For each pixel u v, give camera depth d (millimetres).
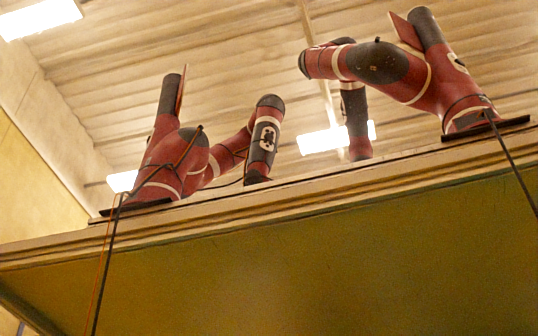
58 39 8772
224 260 1288
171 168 1372
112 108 9831
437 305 1467
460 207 1154
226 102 9669
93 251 1202
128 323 1528
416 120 10054
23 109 8303
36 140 8459
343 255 1277
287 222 1120
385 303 1449
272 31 8645
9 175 7565
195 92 9522
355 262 1299
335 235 1219
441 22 8516
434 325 1556
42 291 1407
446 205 1148
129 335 1585
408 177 1073
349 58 1399
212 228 1143
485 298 1449
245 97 9590
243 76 9331
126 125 10054
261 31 8690
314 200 1110
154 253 1268
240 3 8351
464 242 1249
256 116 1805
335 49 1494
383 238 1230
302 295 1409
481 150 1049
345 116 1854
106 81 9399
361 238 1228
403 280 1364
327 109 8376
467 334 1612
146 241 1175
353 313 1486
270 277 1344
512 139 1042
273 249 1256
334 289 1389
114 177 9281
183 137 1482
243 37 8741
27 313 1445
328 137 8554
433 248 1263
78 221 9105
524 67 9131
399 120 8468
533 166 1014
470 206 1152
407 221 1186
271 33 8671
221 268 1313
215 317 1496
